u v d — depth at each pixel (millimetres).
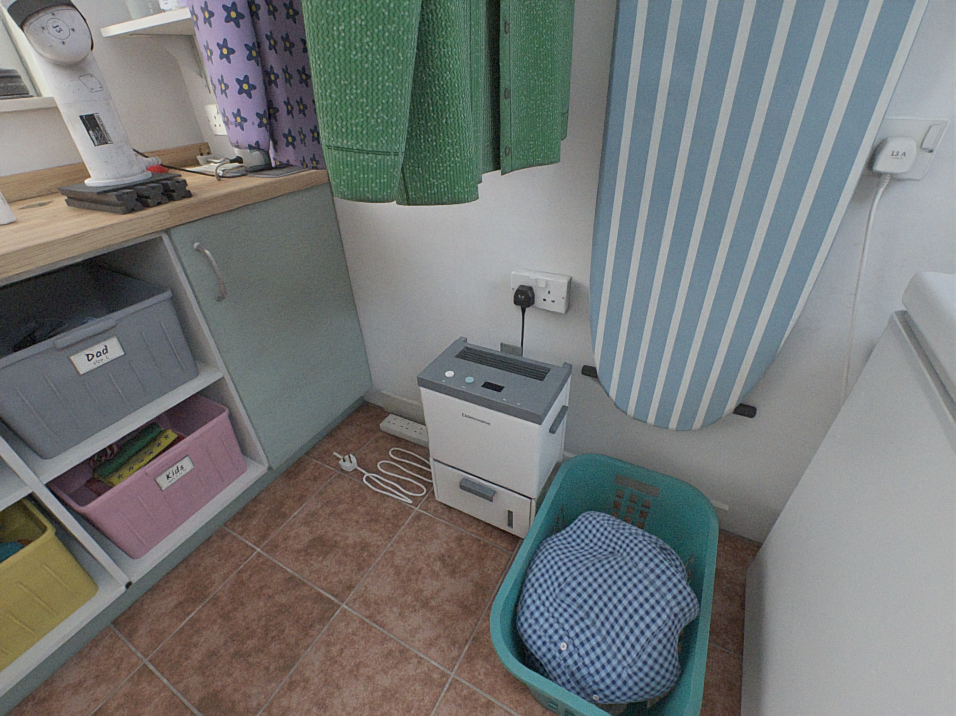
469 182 492
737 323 819
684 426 995
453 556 1161
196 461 1125
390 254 1272
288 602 1070
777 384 920
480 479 1119
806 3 557
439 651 965
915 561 441
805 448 960
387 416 1658
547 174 931
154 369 980
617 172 784
